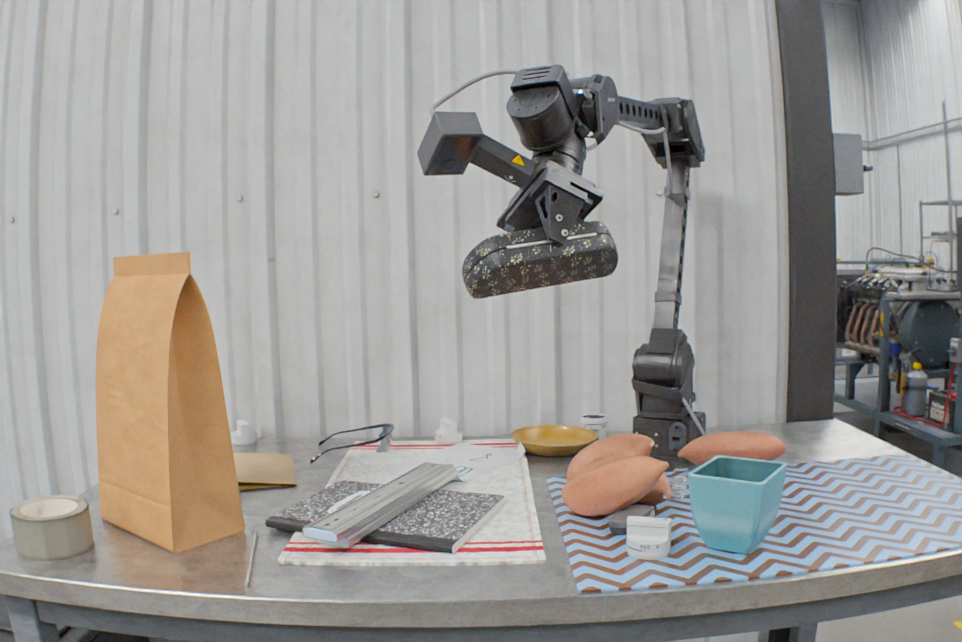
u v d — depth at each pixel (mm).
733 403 1423
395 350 1400
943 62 6873
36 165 1383
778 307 1411
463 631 750
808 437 1274
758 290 1412
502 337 1412
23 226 1378
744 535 757
